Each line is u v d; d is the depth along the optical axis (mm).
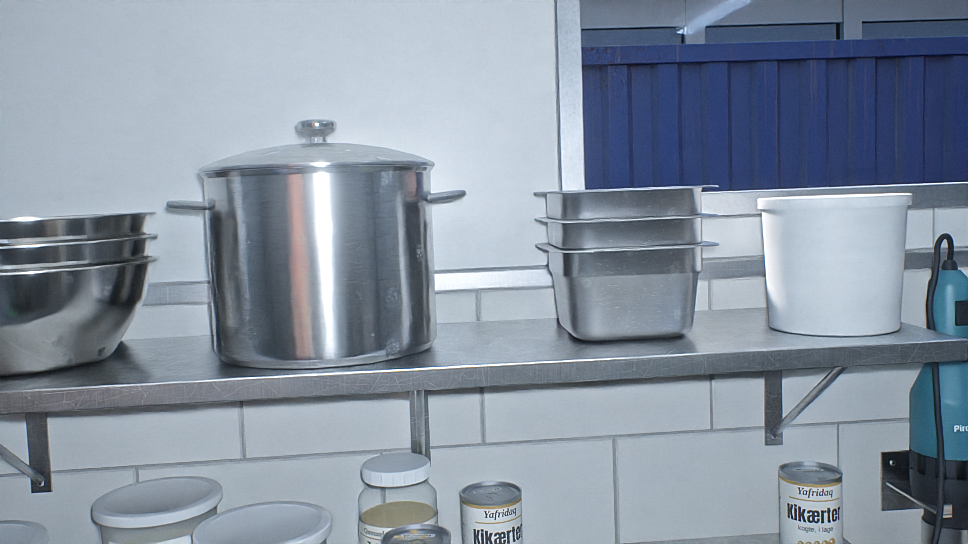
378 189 848
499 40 1087
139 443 1088
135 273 902
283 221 826
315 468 1110
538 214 1109
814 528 1048
